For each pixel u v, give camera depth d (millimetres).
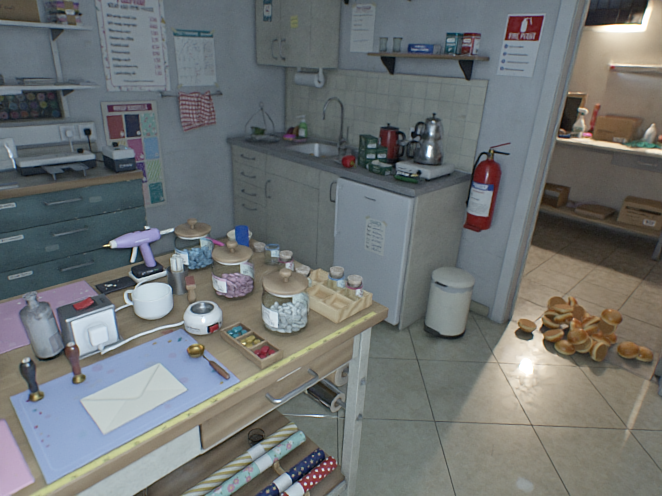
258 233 3562
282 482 1362
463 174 2679
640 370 2441
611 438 1984
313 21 2980
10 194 2036
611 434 2005
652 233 3859
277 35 3204
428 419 2042
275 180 3225
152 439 774
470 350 2545
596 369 2433
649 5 3950
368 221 2609
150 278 1285
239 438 1574
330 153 3363
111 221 2421
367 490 1694
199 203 3490
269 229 3437
